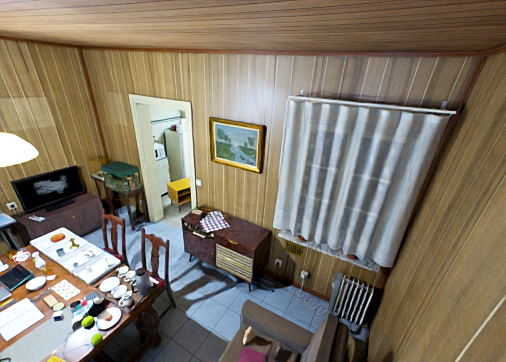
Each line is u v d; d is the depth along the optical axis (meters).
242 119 2.637
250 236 2.874
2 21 1.512
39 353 1.634
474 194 1.113
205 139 3.003
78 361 1.597
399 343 1.535
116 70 3.319
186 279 3.205
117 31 1.511
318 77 2.105
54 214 3.399
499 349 0.293
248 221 3.168
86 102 3.747
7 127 3.075
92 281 2.123
